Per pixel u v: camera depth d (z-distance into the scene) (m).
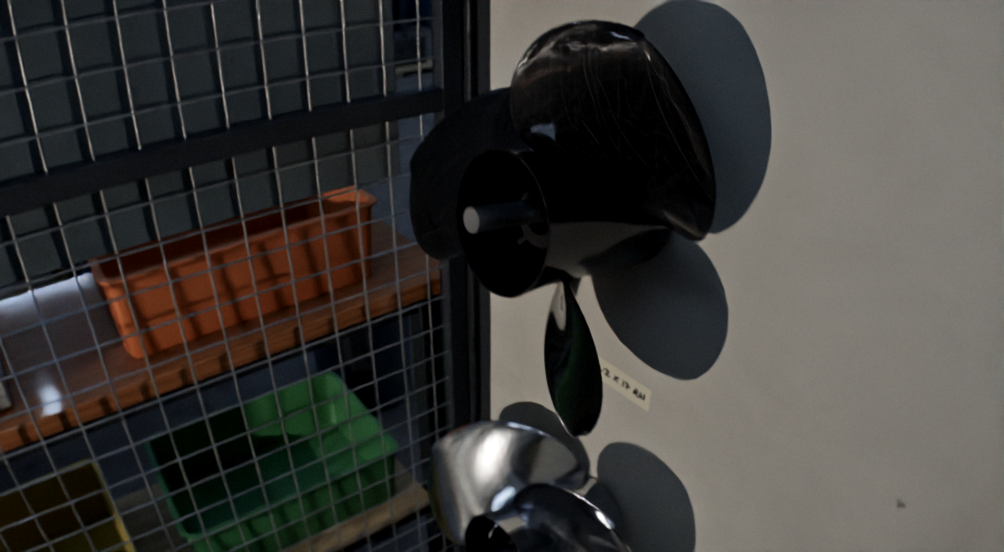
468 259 0.649
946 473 0.503
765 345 0.623
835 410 0.579
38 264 0.697
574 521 0.734
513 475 0.903
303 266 1.016
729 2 0.544
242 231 1.227
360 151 0.898
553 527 0.776
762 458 0.664
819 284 0.559
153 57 0.692
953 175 0.441
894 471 0.544
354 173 0.888
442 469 0.945
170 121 0.732
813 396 0.595
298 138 0.807
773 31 0.521
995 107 0.403
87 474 1.215
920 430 0.515
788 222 0.566
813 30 0.493
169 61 0.705
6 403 0.792
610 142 0.556
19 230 0.670
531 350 0.939
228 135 0.752
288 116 0.798
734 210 0.608
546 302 0.879
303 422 1.480
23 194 0.636
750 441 0.671
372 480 1.274
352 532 1.261
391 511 1.190
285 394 1.428
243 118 0.784
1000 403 0.453
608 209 0.596
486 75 0.895
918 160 0.459
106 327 0.976
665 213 0.596
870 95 0.474
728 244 0.625
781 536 0.670
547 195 0.554
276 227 1.263
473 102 0.719
